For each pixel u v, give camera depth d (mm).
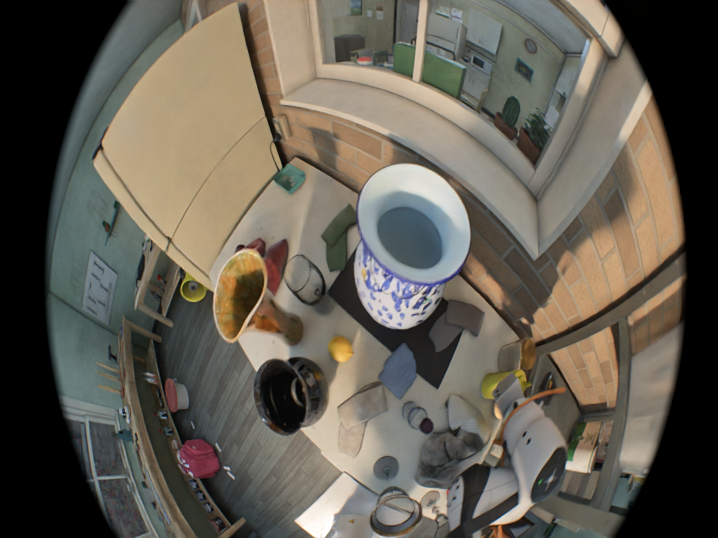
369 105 426
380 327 509
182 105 191
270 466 974
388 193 309
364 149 512
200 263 594
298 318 472
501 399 248
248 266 285
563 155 168
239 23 161
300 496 897
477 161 354
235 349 1292
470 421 355
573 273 200
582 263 163
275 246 547
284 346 498
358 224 257
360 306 529
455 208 279
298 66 452
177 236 417
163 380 1028
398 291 309
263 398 296
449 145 366
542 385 185
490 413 409
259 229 630
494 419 399
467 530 79
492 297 523
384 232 480
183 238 454
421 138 369
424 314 346
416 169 300
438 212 309
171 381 864
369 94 457
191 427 932
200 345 1273
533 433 117
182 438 827
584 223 127
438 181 293
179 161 300
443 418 424
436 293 326
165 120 152
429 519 787
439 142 367
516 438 152
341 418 429
